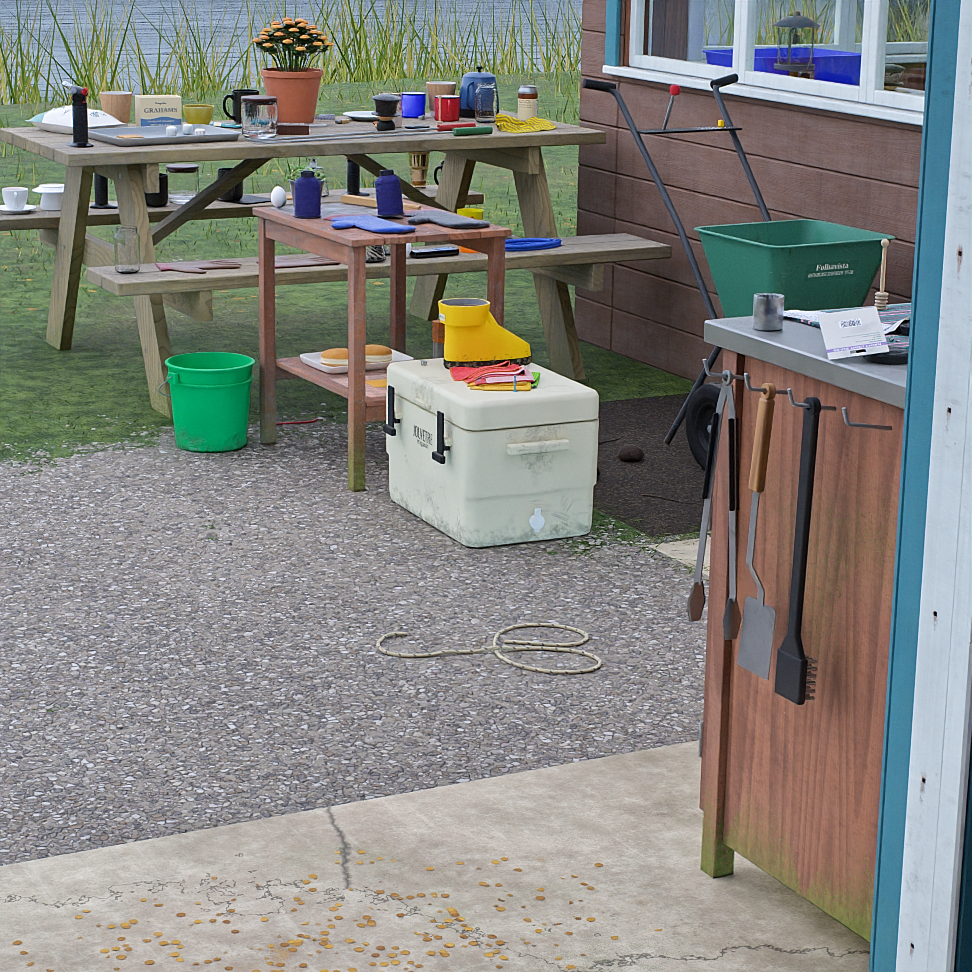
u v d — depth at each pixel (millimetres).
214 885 3664
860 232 6245
